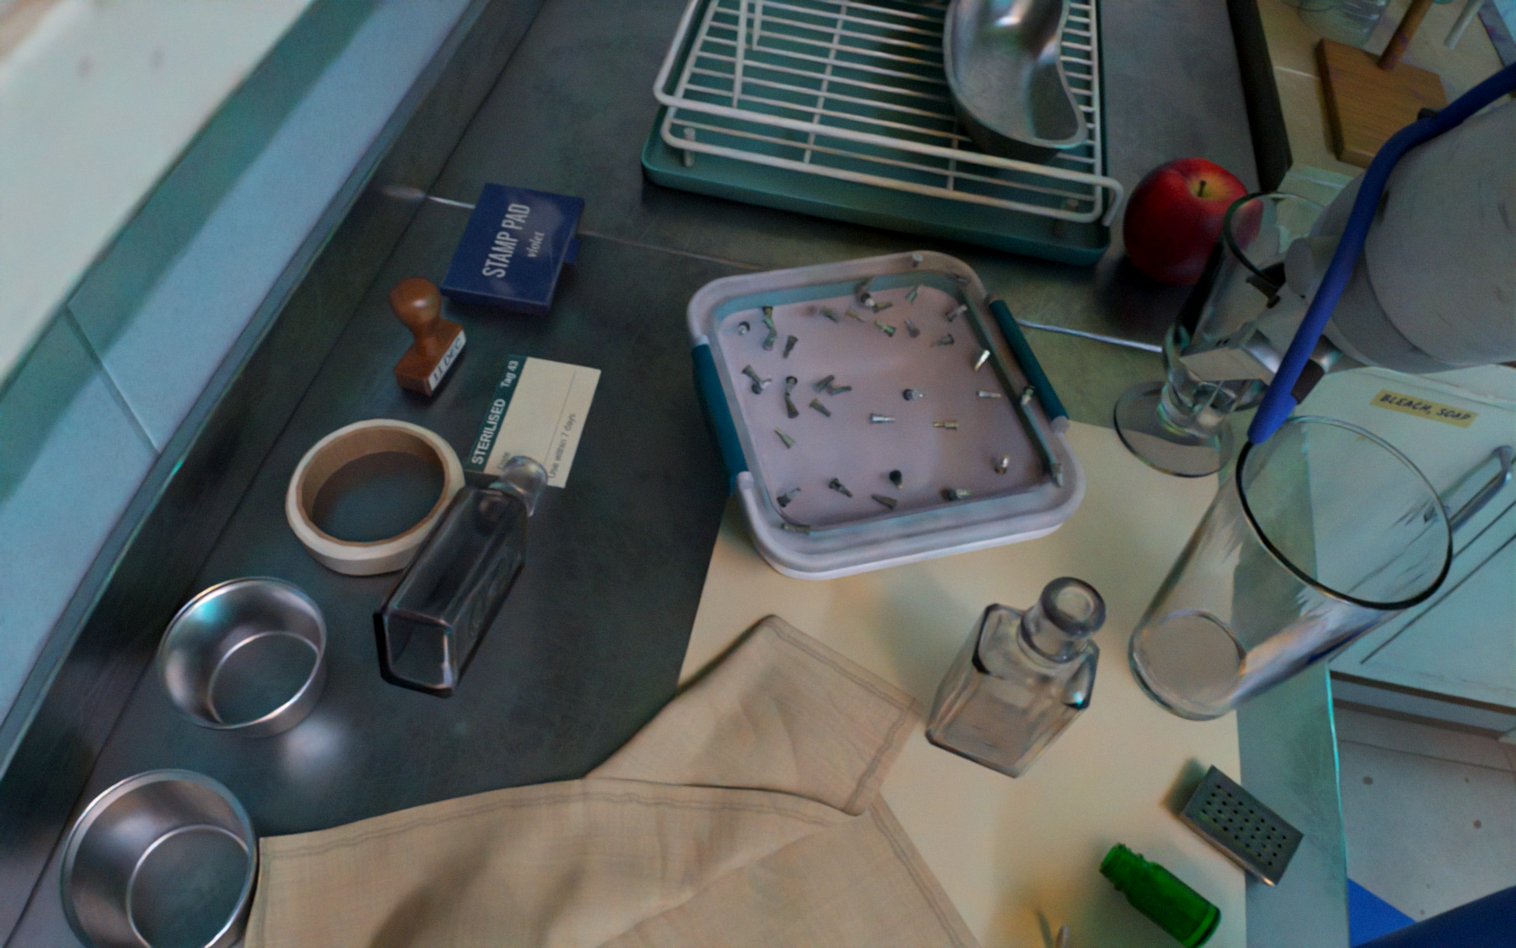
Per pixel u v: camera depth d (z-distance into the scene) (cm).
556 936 39.3
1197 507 56.0
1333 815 46.4
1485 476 100.0
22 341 7.4
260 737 44.2
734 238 65.8
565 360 58.6
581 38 77.2
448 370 57.5
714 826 43.1
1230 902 43.7
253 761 43.9
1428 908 127.8
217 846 41.6
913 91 71.0
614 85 74.2
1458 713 139.0
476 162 68.0
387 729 45.3
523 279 60.2
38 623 39.9
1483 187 25.3
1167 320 64.6
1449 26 88.3
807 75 71.3
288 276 52.5
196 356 47.6
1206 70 82.0
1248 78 84.9
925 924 42.1
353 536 50.8
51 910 39.2
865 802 44.7
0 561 37.0
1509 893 77.9
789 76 76.2
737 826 43.0
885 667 48.8
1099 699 48.8
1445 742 142.3
